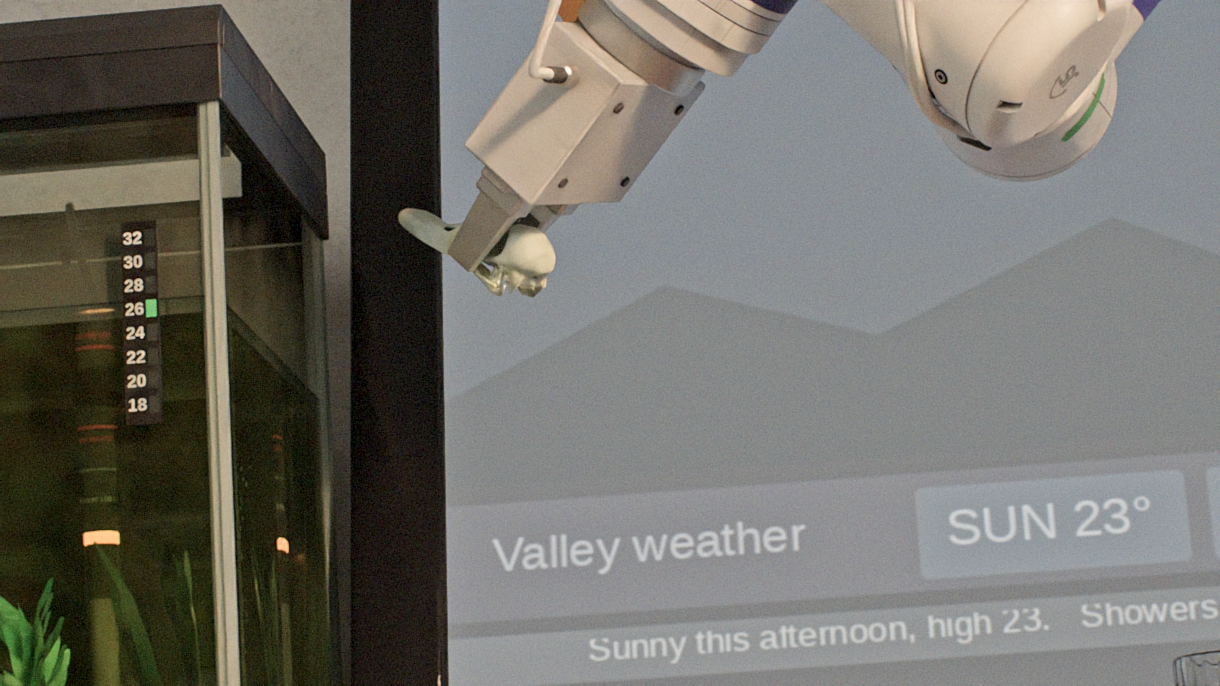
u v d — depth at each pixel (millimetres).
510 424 1946
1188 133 1977
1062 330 1933
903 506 1900
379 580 1909
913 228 1970
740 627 1880
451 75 2044
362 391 1958
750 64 2026
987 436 1912
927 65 1628
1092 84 1706
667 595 1892
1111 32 1640
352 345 1972
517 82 1695
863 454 1915
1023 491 1896
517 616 1897
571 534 1914
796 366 1942
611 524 1914
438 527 1919
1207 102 1984
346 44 2188
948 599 1874
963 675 1855
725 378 1943
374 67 2046
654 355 1954
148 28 1701
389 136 2025
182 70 1696
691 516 1910
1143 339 1926
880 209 1977
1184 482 1888
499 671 1884
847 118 2004
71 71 1701
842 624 1875
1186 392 1910
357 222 2004
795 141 2001
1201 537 1873
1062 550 1879
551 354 1961
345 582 2123
